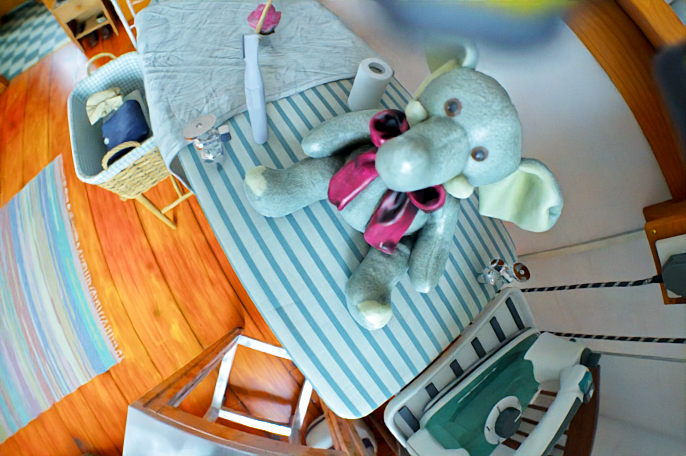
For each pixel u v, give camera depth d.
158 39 0.295
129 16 1.211
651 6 0.063
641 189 0.216
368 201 0.216
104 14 1.041
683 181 0.144
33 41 0.986
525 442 0.152
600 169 0.273
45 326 0.707
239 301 1.012
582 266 0.376
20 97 0.882
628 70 0.156
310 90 0.325
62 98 0.987
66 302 0.780
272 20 0.290
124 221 0.964
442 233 0.224
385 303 0.224
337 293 0.266
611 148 0.240
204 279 1.000
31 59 0.955
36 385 0.598
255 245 0.260
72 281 0.816
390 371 0.255
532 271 0.514
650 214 0.199
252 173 0.230
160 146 0.266
